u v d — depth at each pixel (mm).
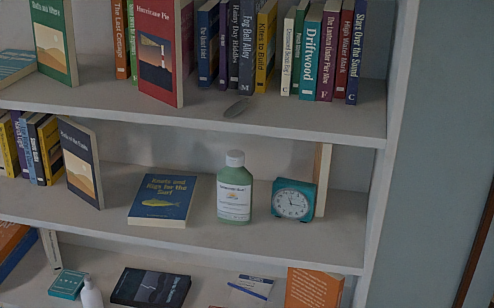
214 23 1177
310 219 1290
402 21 934
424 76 1251
